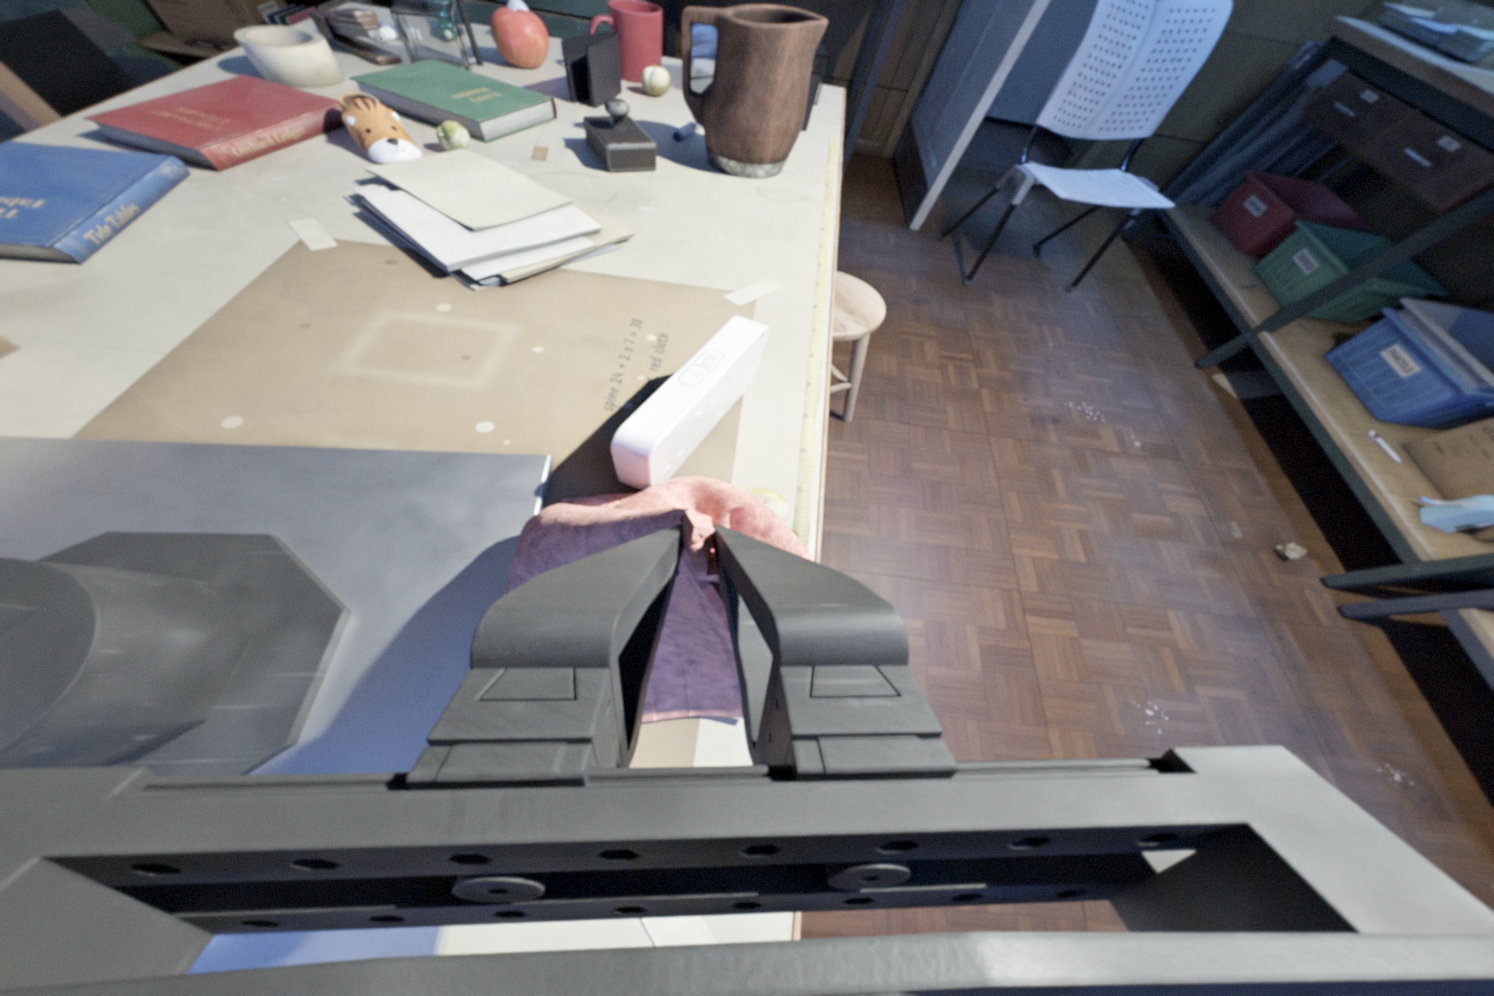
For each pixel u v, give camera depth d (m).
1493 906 0.906
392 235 0.498
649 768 0.057
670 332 0.464
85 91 1.406
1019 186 1.579
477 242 0.474
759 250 0.563
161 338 0.389
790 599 0.077
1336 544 1.365
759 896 0.061
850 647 0.069
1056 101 1.500
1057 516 1.304
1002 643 1.084
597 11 1.629
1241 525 1.363
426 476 0.333
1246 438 1.576
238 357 0.387
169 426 0.345
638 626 0.108
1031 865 0.065
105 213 0.439
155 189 0.478
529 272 0.475
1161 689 1.067
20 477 0.300
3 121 1.753
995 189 1.703
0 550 0.275
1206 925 0.056
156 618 0.215
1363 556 1.352
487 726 0.058
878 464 1.333
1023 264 2.035
